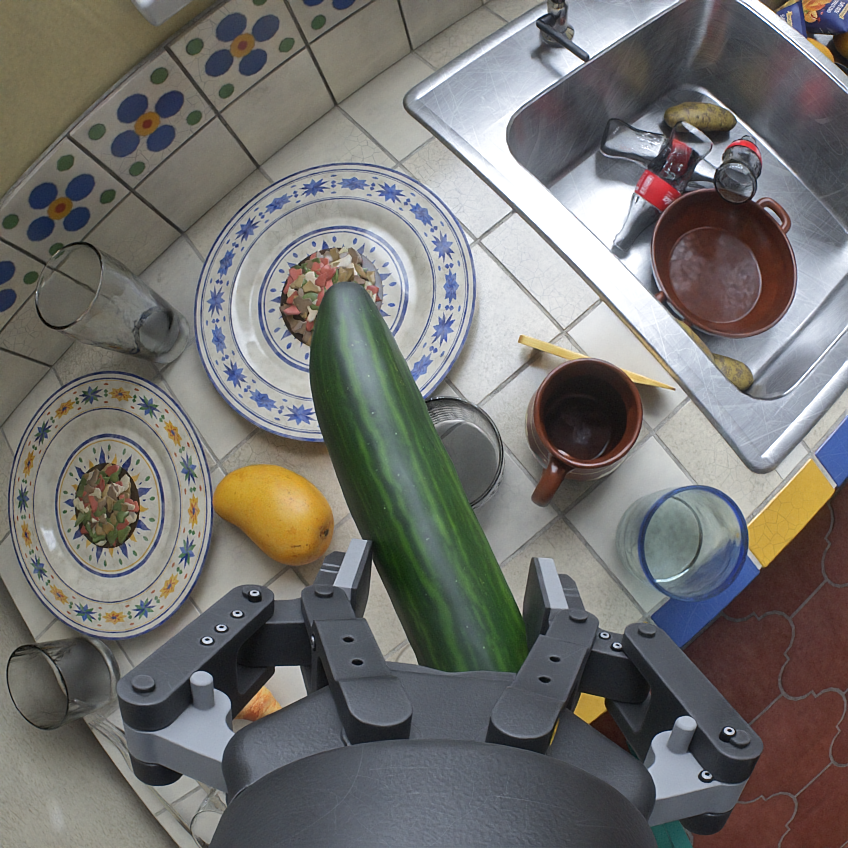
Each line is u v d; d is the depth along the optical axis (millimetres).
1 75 336
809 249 694
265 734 109
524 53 594
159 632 564
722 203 682
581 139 716
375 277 569
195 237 620
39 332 570
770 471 500
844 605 1246
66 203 471
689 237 713
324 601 161
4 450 625
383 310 563
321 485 560
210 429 585
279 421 549
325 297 245
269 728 111
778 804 1188
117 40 388
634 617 502
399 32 576
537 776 73
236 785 96
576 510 523
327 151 611
